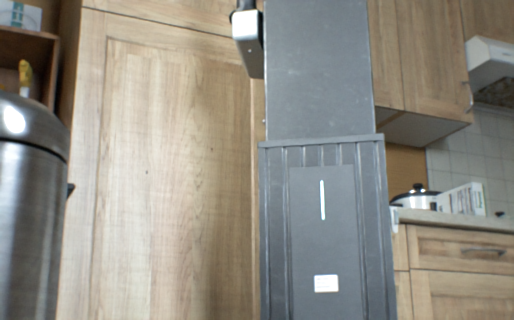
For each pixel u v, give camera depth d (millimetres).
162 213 1726
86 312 1573
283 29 1513
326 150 1389
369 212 1333
